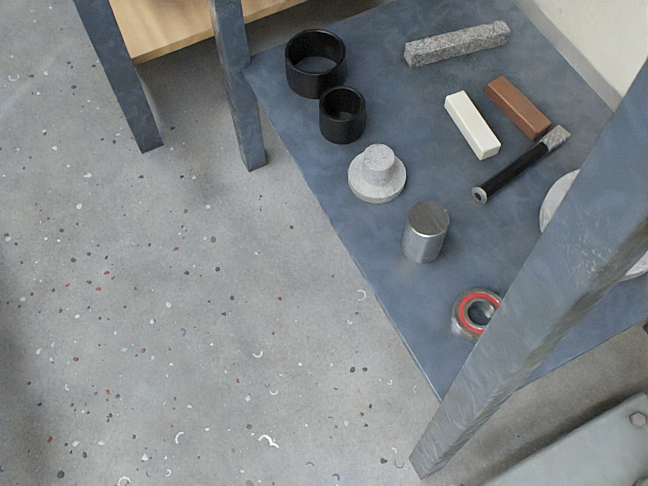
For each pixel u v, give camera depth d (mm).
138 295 1043
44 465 924
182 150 1173
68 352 1001
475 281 773
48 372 987
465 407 572
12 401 967
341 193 831
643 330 1007
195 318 1024
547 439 933
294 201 1121
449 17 971
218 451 930
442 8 980
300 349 999
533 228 805
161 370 986
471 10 977
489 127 877
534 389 966
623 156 251
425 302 761
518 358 423
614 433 892
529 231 803
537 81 913
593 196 278
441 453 727
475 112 861
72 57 1279
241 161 1161
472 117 857
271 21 1317
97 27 911
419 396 963
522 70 922
